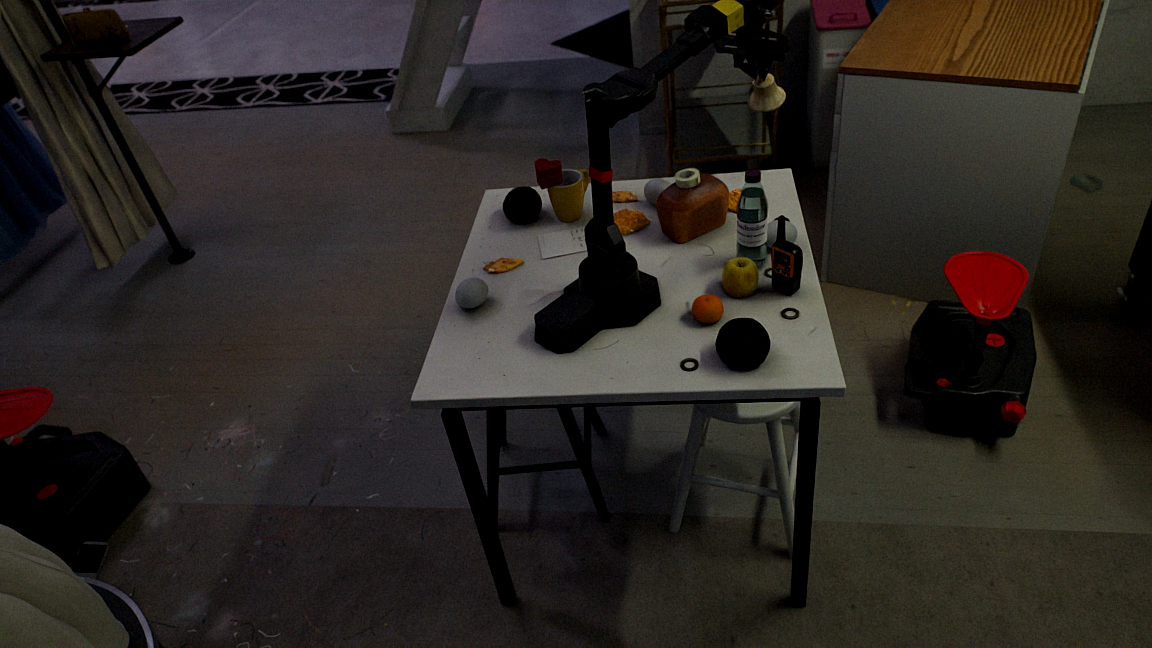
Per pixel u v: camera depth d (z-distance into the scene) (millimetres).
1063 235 2887
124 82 5397
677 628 1878
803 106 3764
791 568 1966
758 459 2242
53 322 3219
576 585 1997
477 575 2055
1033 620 1800
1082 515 1992
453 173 3846
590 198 2025
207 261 3454
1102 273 2699
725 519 2098
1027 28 2402
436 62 4009
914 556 1955
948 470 2142
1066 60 2203
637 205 1970
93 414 2743
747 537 2048
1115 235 2851
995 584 1876
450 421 1583
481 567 2072
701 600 1927
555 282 1753
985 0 2617
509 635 1915
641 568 2013
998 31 2412
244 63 5445
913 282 2666
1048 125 2178
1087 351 2426
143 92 5206
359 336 2911
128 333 3097
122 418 2709
